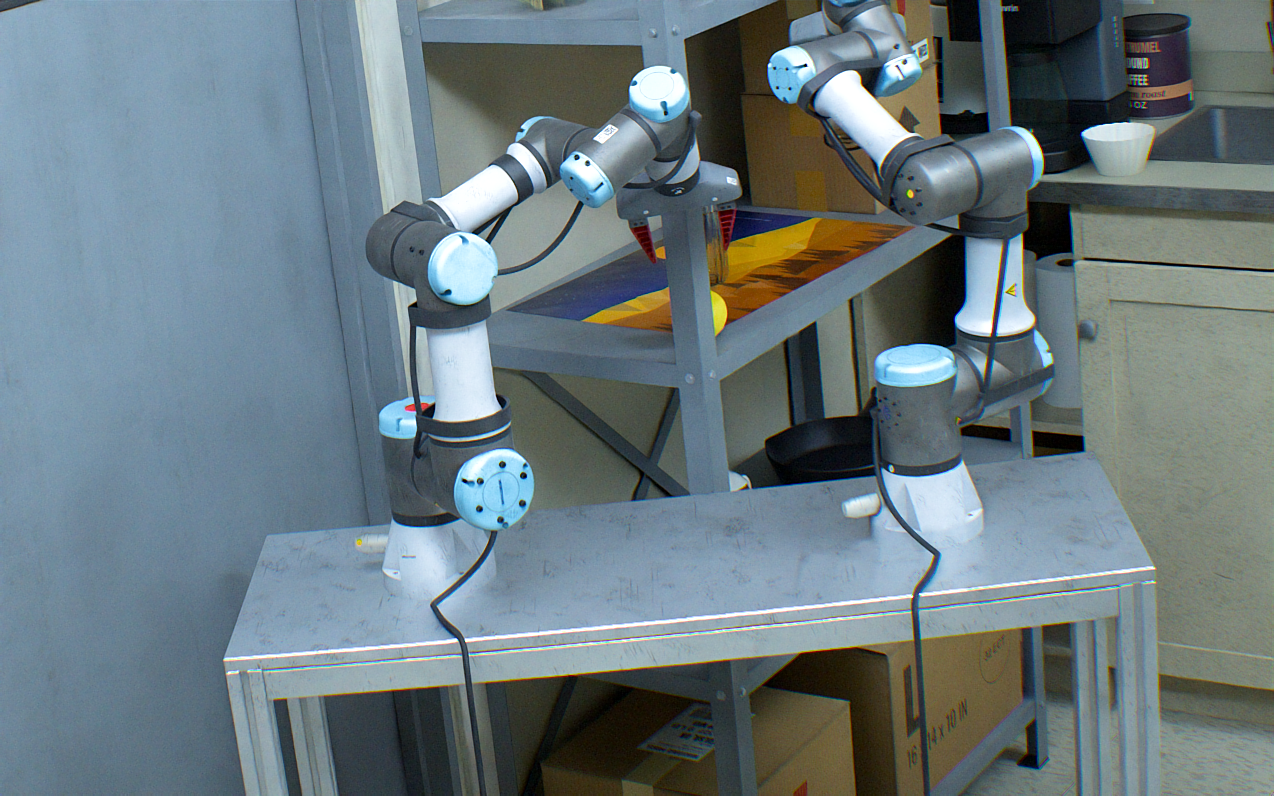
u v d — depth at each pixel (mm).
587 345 3064
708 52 3672
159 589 2913
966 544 2661
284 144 3064
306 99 3093
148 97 2880
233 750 3019
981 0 3538
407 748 3263
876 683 3380
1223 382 3605
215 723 2992
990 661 3616
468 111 3227
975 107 4046
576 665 2604
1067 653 3903
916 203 2610
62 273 2782
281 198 3062
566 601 2670
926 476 2664
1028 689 3753
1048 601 2542
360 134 3069
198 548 2963
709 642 2585
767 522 2810
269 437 3056
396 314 3124
